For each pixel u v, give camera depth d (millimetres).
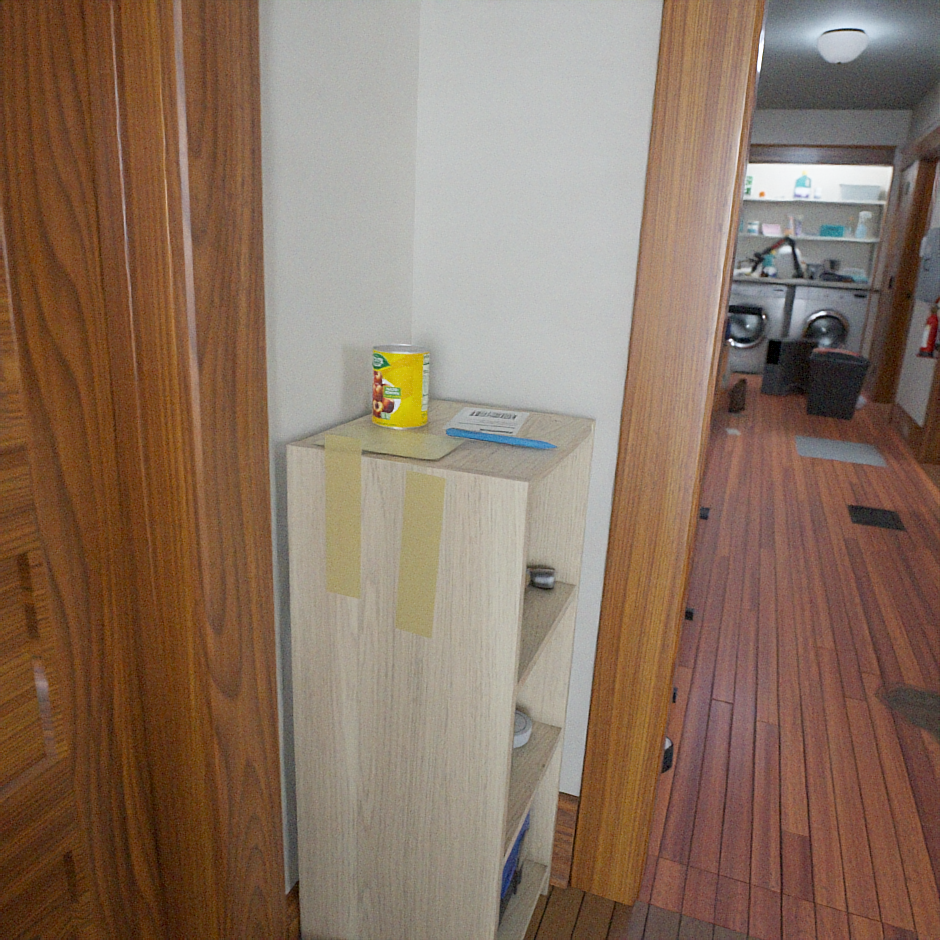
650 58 985
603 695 1230
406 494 839
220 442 776
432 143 1122
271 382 876
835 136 6820
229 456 793
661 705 1197
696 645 2234
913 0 3881
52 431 693
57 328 681
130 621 823
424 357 975
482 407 1142
